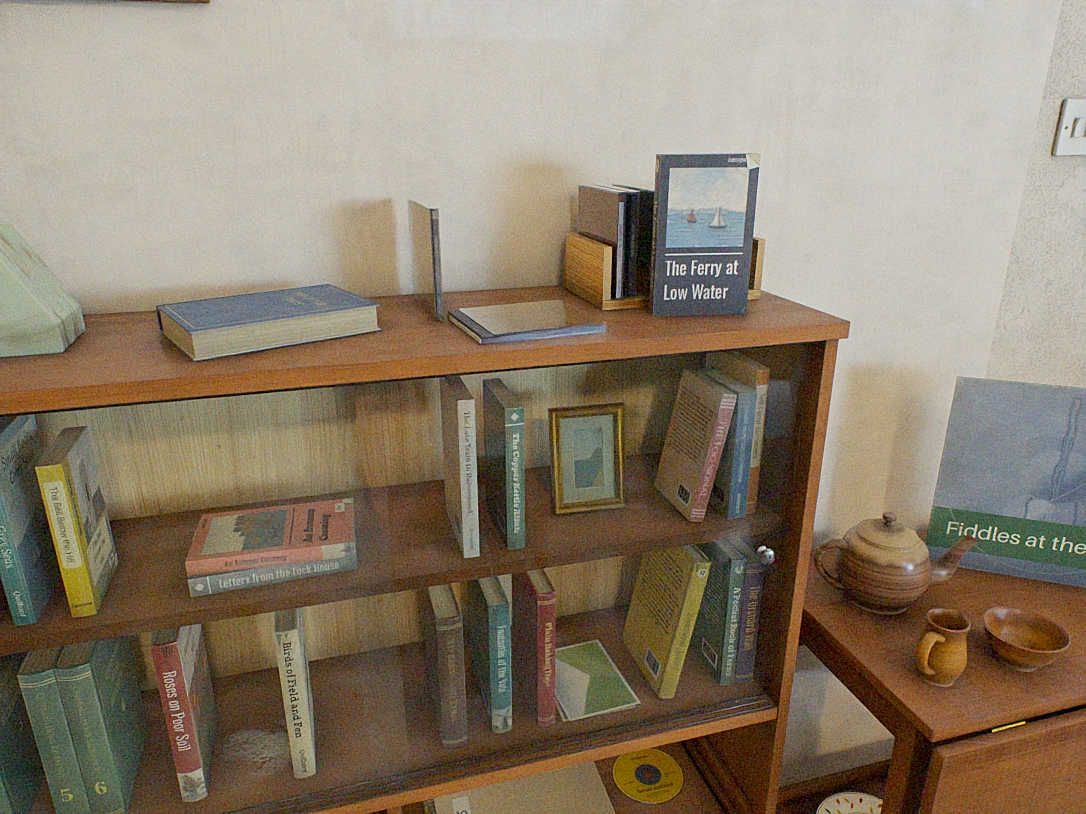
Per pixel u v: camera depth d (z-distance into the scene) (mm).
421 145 978
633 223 895
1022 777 949
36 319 746
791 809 1383
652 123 1051
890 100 1138
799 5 1053
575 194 1054
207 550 853
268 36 892
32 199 881
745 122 1087
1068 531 1160
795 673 1482
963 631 943
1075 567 1174
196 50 877
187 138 903
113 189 900
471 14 944
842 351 1263
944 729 908
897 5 1092
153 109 884
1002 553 1204
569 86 1004
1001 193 1247
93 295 930
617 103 1029
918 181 1197
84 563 789
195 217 933
